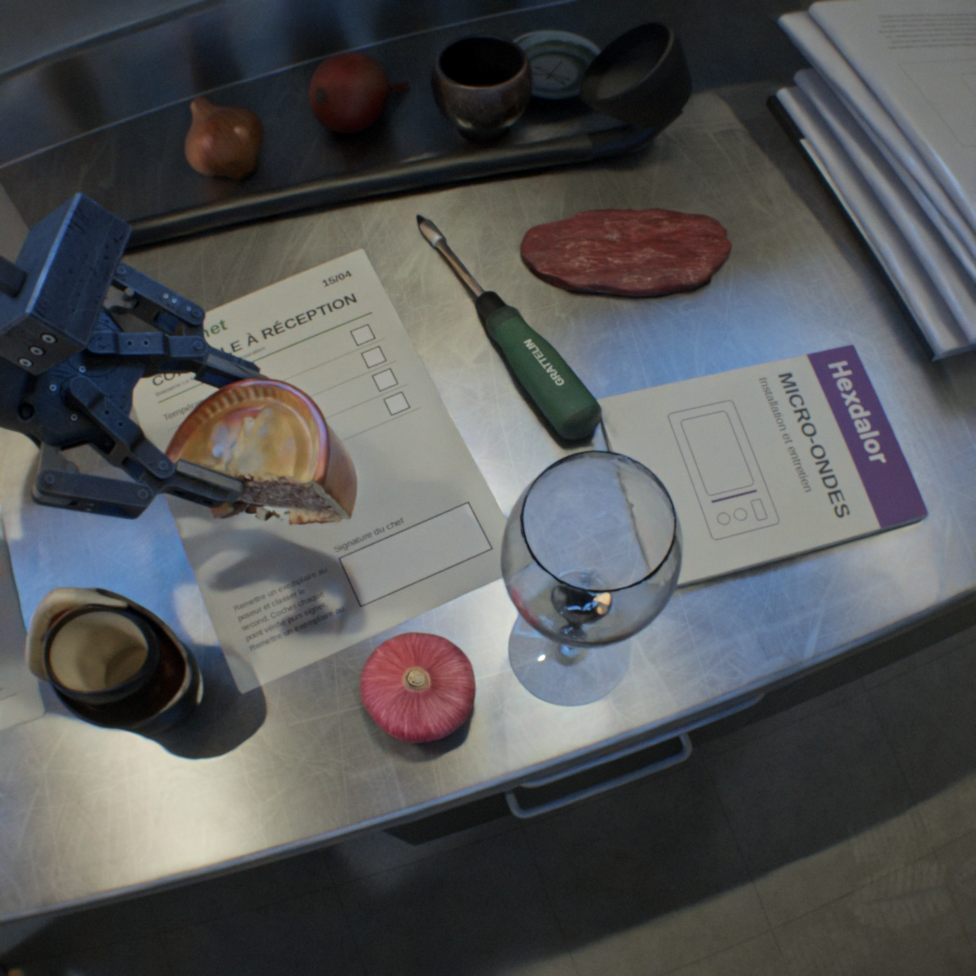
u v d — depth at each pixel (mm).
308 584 656
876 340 733
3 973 1295
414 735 574
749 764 1471
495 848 1425
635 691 626
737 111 835
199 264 769
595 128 824
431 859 1419
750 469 680
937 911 1358
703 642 638
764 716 1295
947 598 647
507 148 780
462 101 748
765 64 864
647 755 1166
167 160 819
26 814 589
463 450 695
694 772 1468
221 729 617
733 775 1465
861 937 1349
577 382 683
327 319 742
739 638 639
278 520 675
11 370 420
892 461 681
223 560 664
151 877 575
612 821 1440
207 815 593
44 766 604
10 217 581
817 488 673
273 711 622
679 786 1460
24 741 610
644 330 737
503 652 638
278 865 1413
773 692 1029
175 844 585
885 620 642
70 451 701
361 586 656
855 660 1072
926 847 1403
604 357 727
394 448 697
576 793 1021
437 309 746
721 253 750
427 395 714
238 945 1359
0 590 654
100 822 589
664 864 1410
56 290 366
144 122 842
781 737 1487
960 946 1331
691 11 896
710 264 745
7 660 632
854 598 649
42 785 598
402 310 746
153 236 762
